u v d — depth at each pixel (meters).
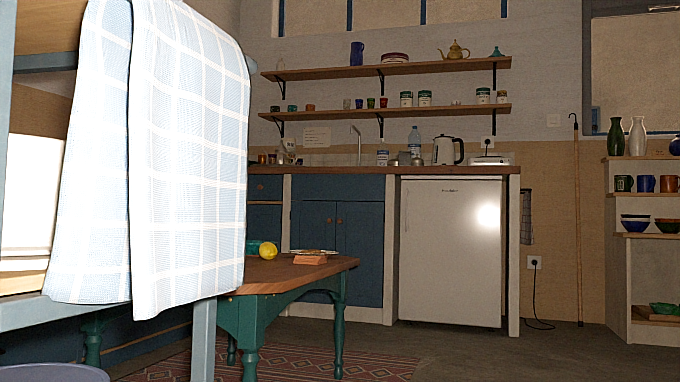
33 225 0.532
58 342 1.639
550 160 3.105
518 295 2.573
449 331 2.658
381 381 1.812
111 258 0.471
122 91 0.476
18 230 0.522
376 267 2.792
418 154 3.155
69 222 0.435
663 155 2.825
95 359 1.262
